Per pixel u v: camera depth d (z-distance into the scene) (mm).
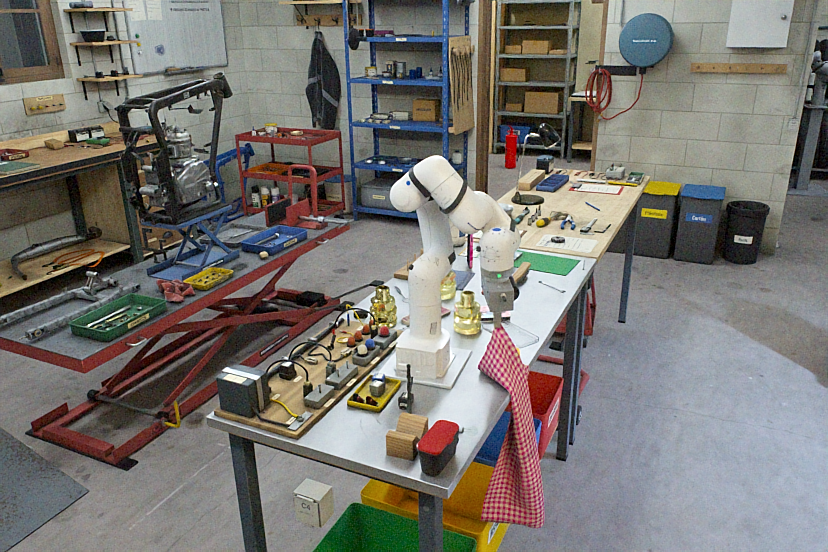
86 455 2803
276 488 2600
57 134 4708
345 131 6149
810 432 2884
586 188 3387
